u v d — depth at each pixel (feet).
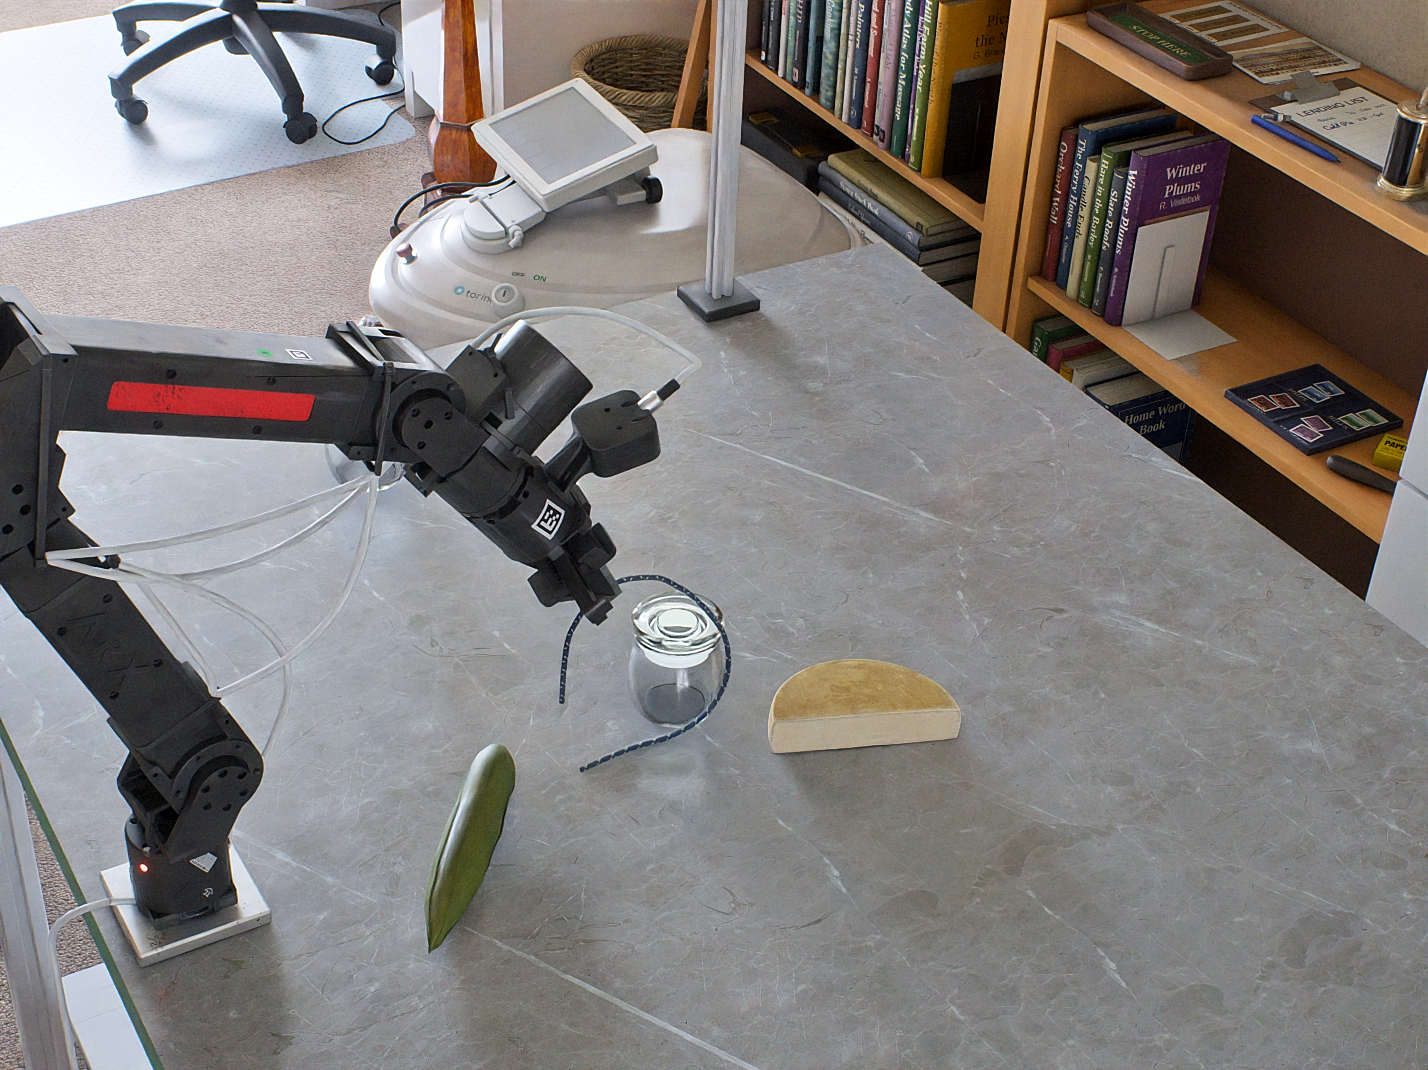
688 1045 4.208
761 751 4.948
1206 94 8.564
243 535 5.572
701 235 9.602
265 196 13.300
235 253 12.663
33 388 3.502
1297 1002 4.374
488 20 12.770
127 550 3.745
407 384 4.010
